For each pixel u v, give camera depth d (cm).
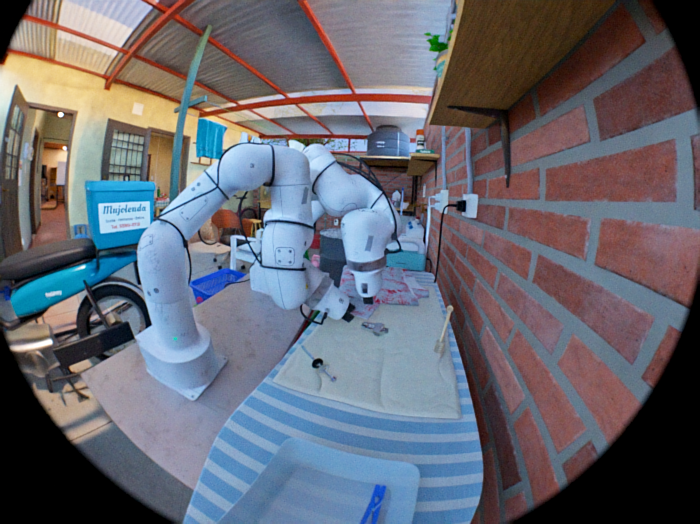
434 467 8.5
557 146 20.0
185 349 21.6
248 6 101.8
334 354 32.2
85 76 102.2
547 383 11.2
